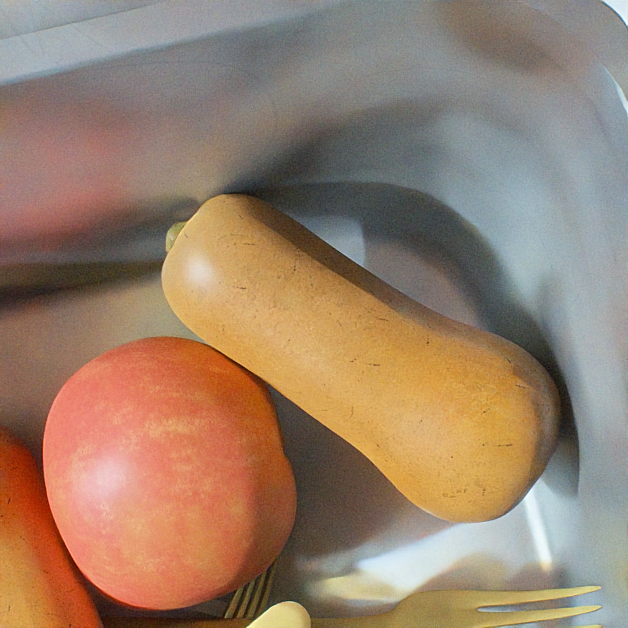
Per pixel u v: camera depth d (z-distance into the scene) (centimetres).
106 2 43.4
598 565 55.2
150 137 48.9
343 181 57.3
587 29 43.7
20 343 60.9
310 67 47.0
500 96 49.1
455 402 52.6
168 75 45.0
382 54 47.4
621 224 45.8
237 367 54.9
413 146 54.4
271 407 55.0
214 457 52.5
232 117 49.1
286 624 54.9
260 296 52.9
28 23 43.2
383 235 61.9
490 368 53.2
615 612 54.5
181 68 44.8
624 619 53.7
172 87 45.8
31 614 52.9
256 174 54.4
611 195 46.1
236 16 43.4
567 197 49.7
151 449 52.1
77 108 45.6
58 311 61.2
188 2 43.4
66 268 58.7
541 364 56.5
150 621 57.3
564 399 54.8
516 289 57.4
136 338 61.1
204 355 54.7
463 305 61.7
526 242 54.7
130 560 52.8
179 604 54.7
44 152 48.0
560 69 45.6
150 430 52.3
